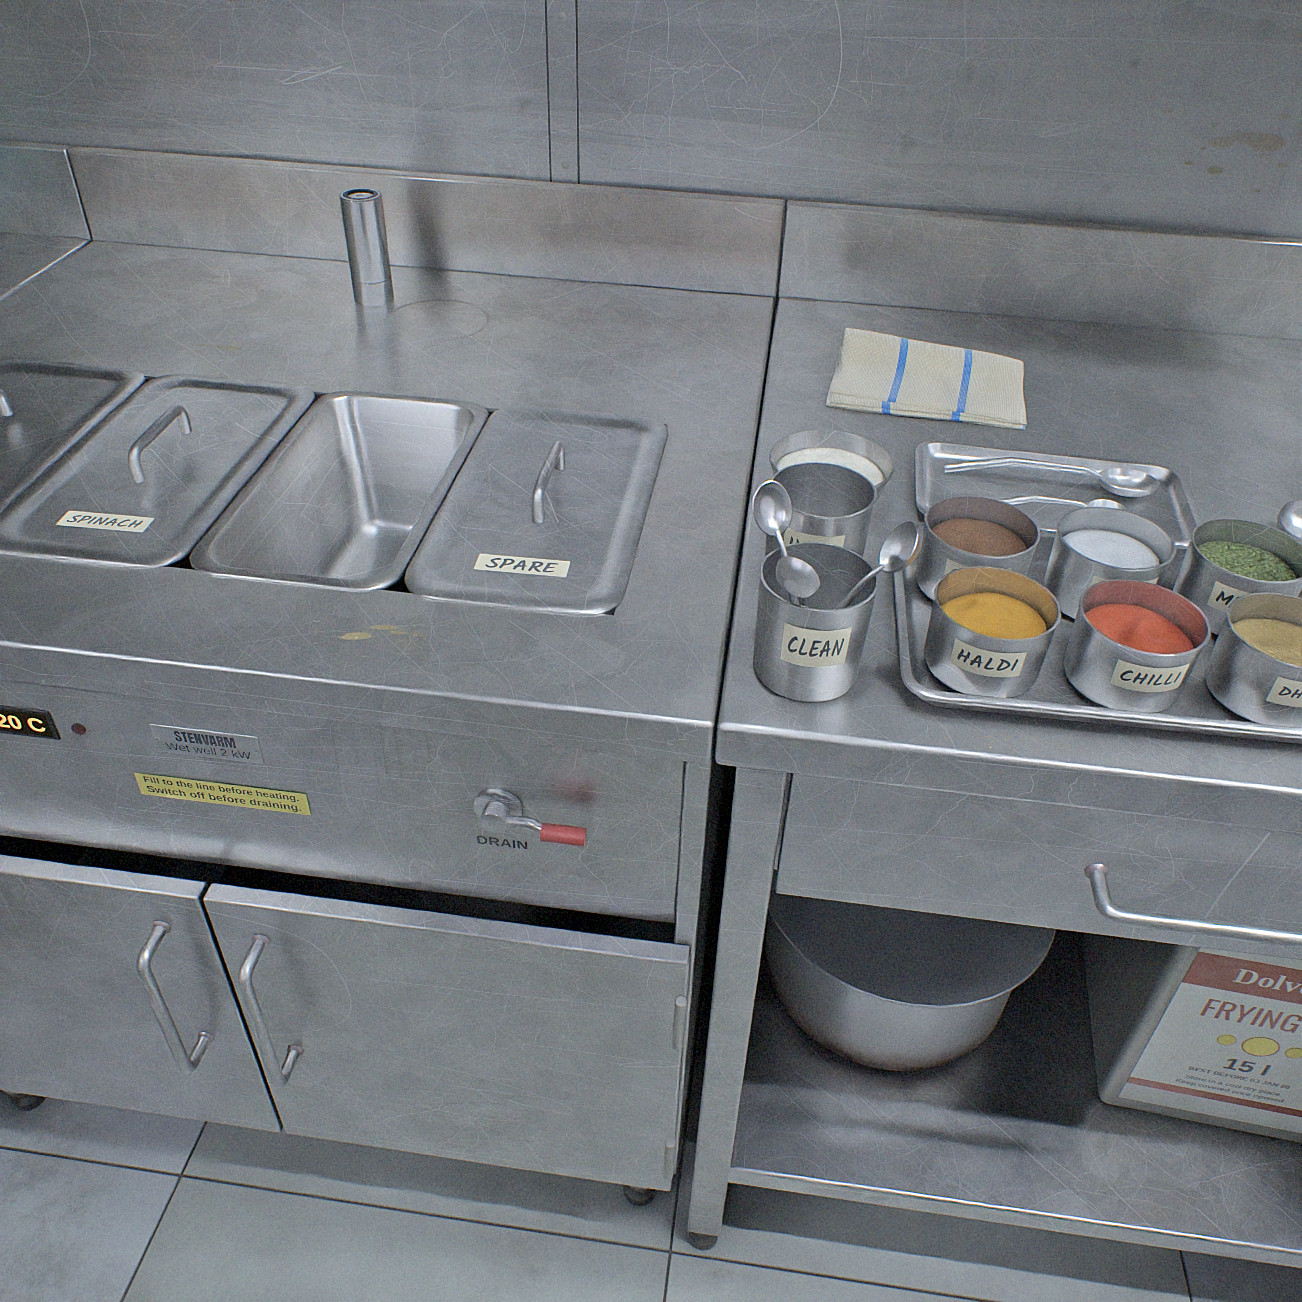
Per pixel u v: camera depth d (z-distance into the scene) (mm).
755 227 1318
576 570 908
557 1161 1204
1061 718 781
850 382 1174
